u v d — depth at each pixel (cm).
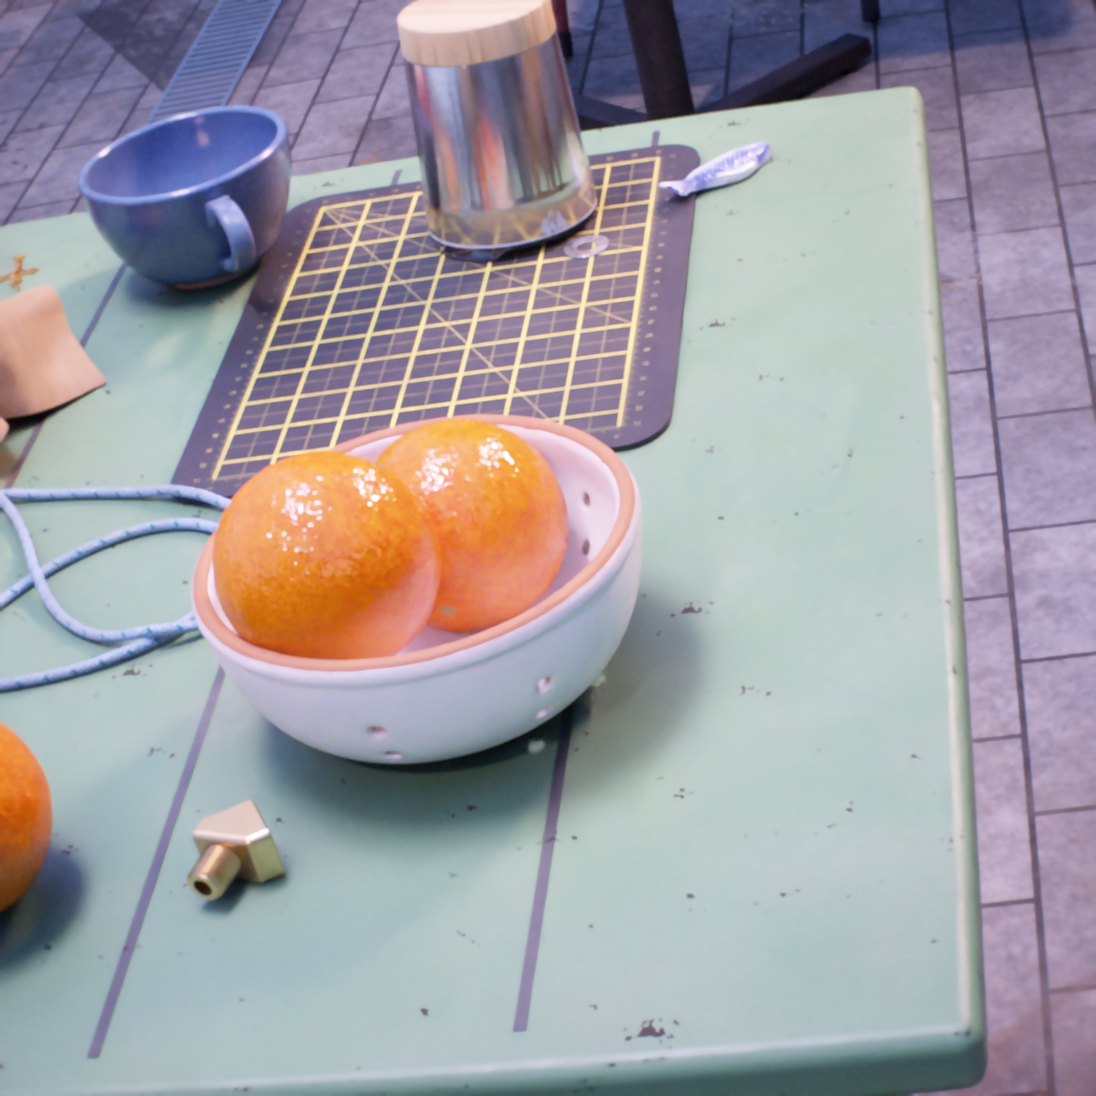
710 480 98.5
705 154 125.0
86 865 85.6
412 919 79.7
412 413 107.7
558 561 89.2
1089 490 224.6
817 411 101.3
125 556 103.1
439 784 85.5
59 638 98.7
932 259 111.1
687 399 104.3
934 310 106.9
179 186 128.1
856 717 83.8
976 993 71.8
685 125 128.7
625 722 86.3
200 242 120.1
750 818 80.5
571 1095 72.8
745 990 73.7
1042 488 226.5
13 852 80.9
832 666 86.5
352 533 80.9
